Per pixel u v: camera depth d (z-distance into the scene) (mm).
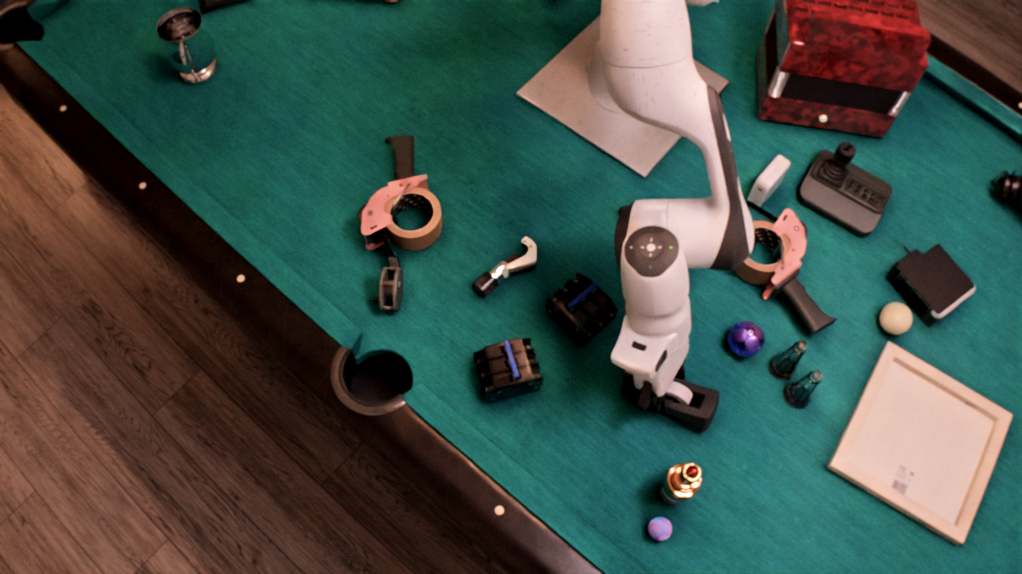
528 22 1687
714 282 1425
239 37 1682
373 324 1397
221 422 2094
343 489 2019
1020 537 1218
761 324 1389
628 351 1118
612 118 1565
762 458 1289
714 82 1604
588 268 1438
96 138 1527
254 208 1498
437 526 1978
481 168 1530
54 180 2428
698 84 988
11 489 2010
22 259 2309
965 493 1250
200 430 2084
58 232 2347
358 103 1599
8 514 1981
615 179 1517
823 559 1216
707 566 1217
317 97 1607
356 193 1509
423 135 1563
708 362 1361
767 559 1219
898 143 1554
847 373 1348
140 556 1942
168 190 1471
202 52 1565
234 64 1650
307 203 1501
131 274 2282
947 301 1352
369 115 1586
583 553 1191
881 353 1355
